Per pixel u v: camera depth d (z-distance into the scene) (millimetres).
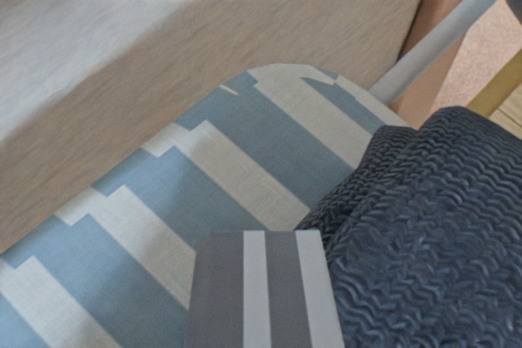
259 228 214
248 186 221
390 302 155
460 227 158
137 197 217
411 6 508
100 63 281
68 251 207
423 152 170
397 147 185
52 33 250
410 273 157
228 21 333
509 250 154
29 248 208
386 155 185
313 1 385
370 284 158
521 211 158
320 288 94
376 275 158
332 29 428
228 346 82
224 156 226
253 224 214
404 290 156
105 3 261
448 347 149
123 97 308
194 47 325
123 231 211
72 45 262
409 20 523
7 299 198
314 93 240
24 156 282
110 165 335
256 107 236
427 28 520
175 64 322
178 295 202
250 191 220
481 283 153
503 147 170
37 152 286
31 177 294
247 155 226
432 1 505
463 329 150
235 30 343
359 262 160
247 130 231
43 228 212
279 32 378
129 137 332
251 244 107
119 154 335
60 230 210
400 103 580
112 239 209
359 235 163
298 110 236
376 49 508
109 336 194
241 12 337
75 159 310
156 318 198
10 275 202
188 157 225
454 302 152
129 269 205
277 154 227
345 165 226
